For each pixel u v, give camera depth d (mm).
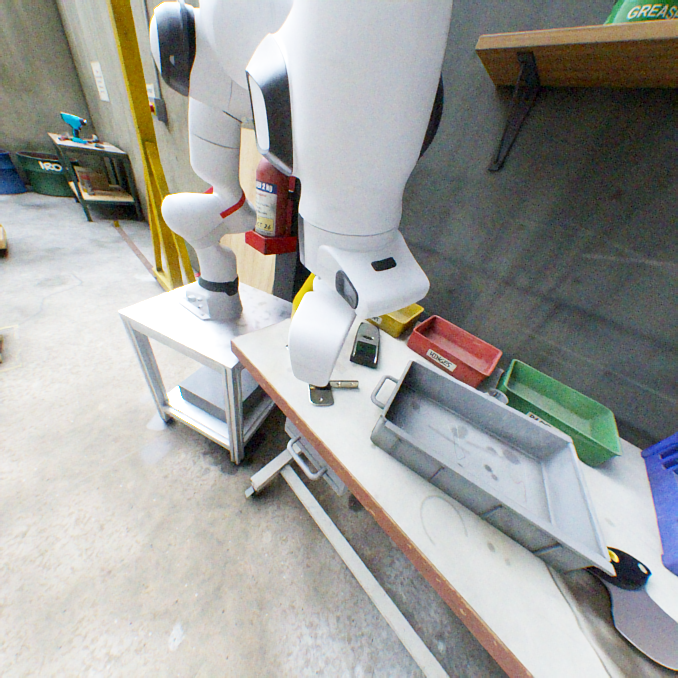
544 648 258
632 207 453
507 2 481
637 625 279
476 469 407
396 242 197
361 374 542
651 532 382
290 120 159
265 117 171
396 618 688
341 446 396
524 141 524
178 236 1346
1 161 2832
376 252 186
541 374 587
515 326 643
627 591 303
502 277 629
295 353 214
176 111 1592
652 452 491
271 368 503
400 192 170
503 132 503
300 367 224
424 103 129
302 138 146
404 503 345
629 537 369
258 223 839
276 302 979
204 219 619
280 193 784
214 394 1003
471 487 333
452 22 545
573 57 372
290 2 262
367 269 177
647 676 256
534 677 241
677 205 420
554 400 586
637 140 427
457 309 733
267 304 953
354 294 173
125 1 954
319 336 203
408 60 111
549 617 278
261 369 496
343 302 230
